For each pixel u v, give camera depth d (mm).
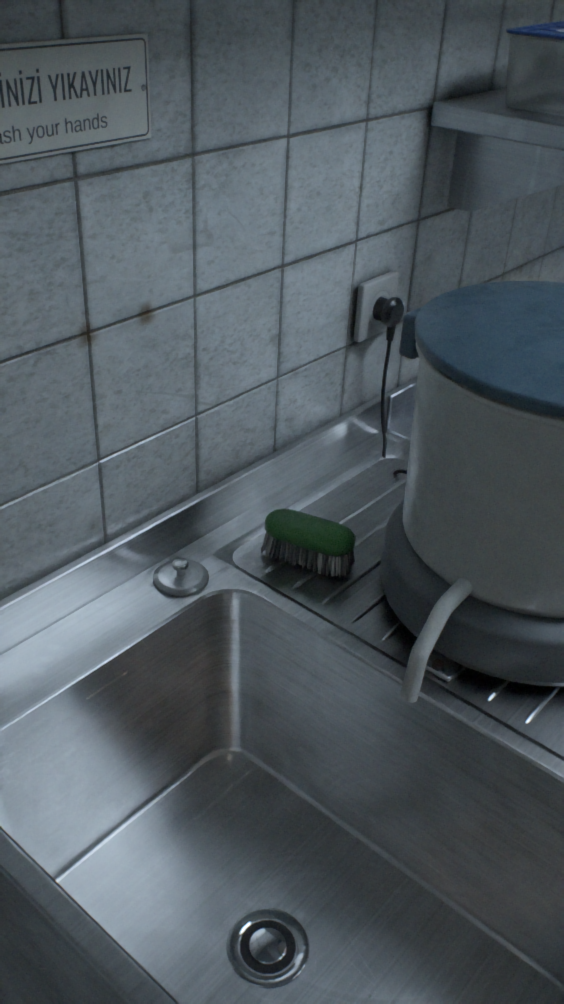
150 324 960
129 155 851
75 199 826
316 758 1100
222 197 967
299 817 1115
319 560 1102
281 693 1100
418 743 967
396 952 975
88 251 859
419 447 941
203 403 1080
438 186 1286
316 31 975
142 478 1049
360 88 1069
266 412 1185
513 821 915
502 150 1223
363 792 1062
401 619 1018
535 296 952
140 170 868
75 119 788
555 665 926
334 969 956
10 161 756
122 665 987
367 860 1068
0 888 769
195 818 1108
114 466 1005
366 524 1207
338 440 1319
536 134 1107
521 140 1123
